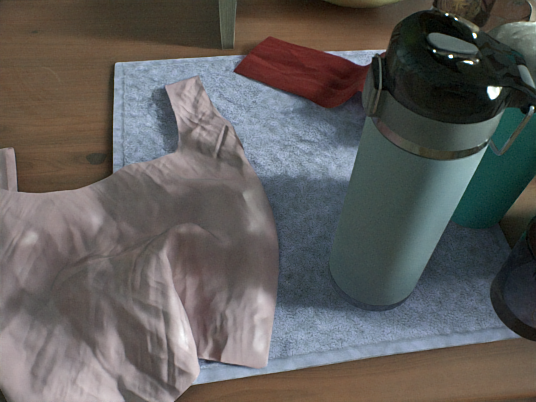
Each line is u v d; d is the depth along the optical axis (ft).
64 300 1.576
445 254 1.799
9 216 1.676
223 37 2.357
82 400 1.426
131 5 2.567
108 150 2.010
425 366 1.576
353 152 2.054
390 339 1.606
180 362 1.452
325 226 1.840
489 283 1.739
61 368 1.477
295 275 1.719
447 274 1.752
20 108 2.116
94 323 1.514
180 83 2.168
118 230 1.772
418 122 1.074
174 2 2.601
